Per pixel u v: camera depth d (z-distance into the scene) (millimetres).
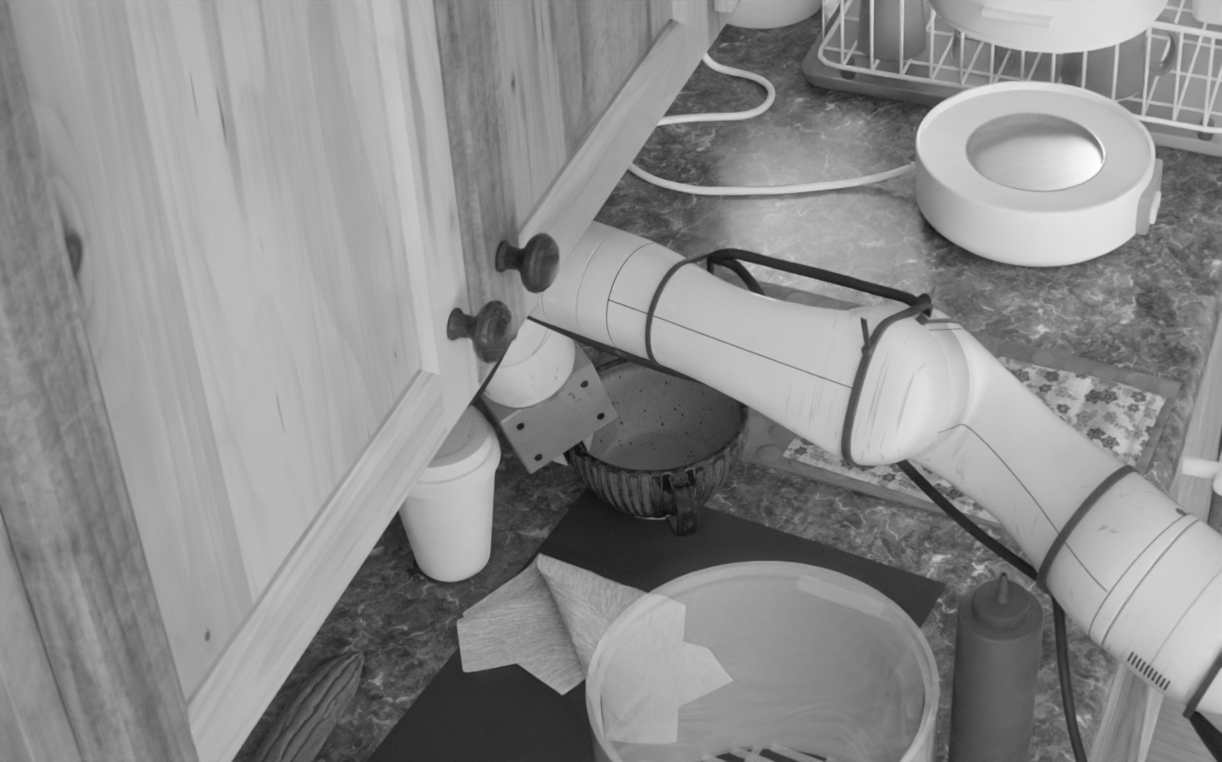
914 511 1718
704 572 1679
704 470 1664
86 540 833
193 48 852
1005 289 1927
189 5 842
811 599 1650
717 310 1314
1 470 792
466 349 1149
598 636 1607
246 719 989
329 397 1026
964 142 1995
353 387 1048
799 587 1661
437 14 1051
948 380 1274
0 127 729
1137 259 1950
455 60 1074
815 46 2226
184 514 917
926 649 1605
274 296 956
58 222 781
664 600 1643
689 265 1347
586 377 1606
